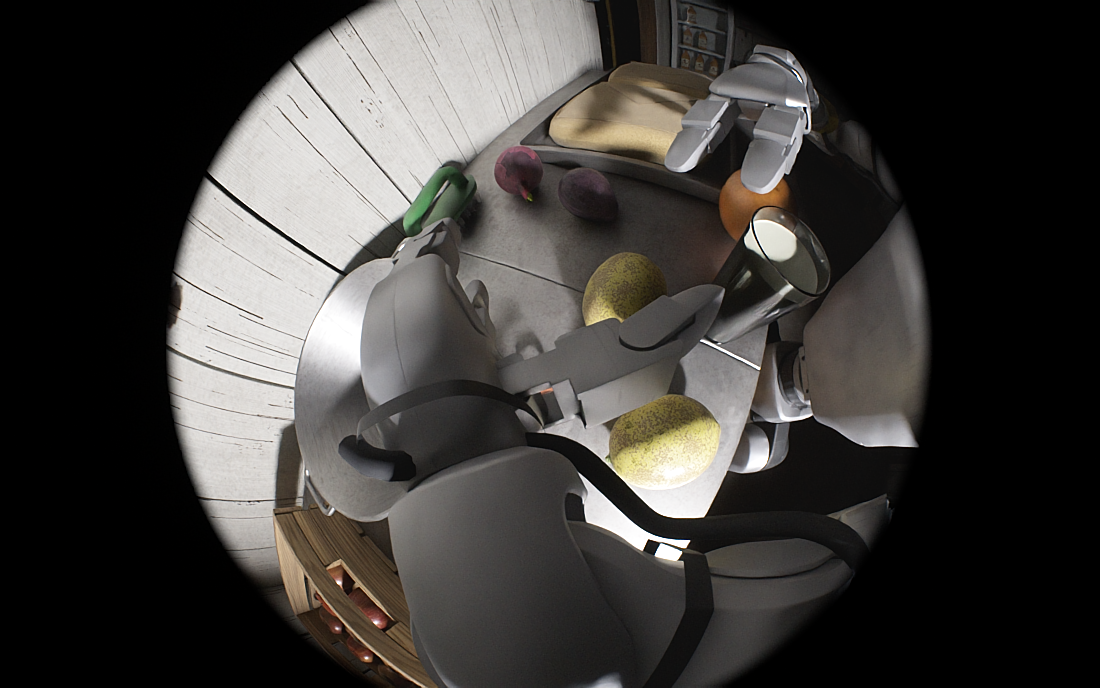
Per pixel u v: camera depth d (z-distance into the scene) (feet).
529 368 0.229
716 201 0.803
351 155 0.640
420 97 0.721
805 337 0.640
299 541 0.398
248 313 0.481
